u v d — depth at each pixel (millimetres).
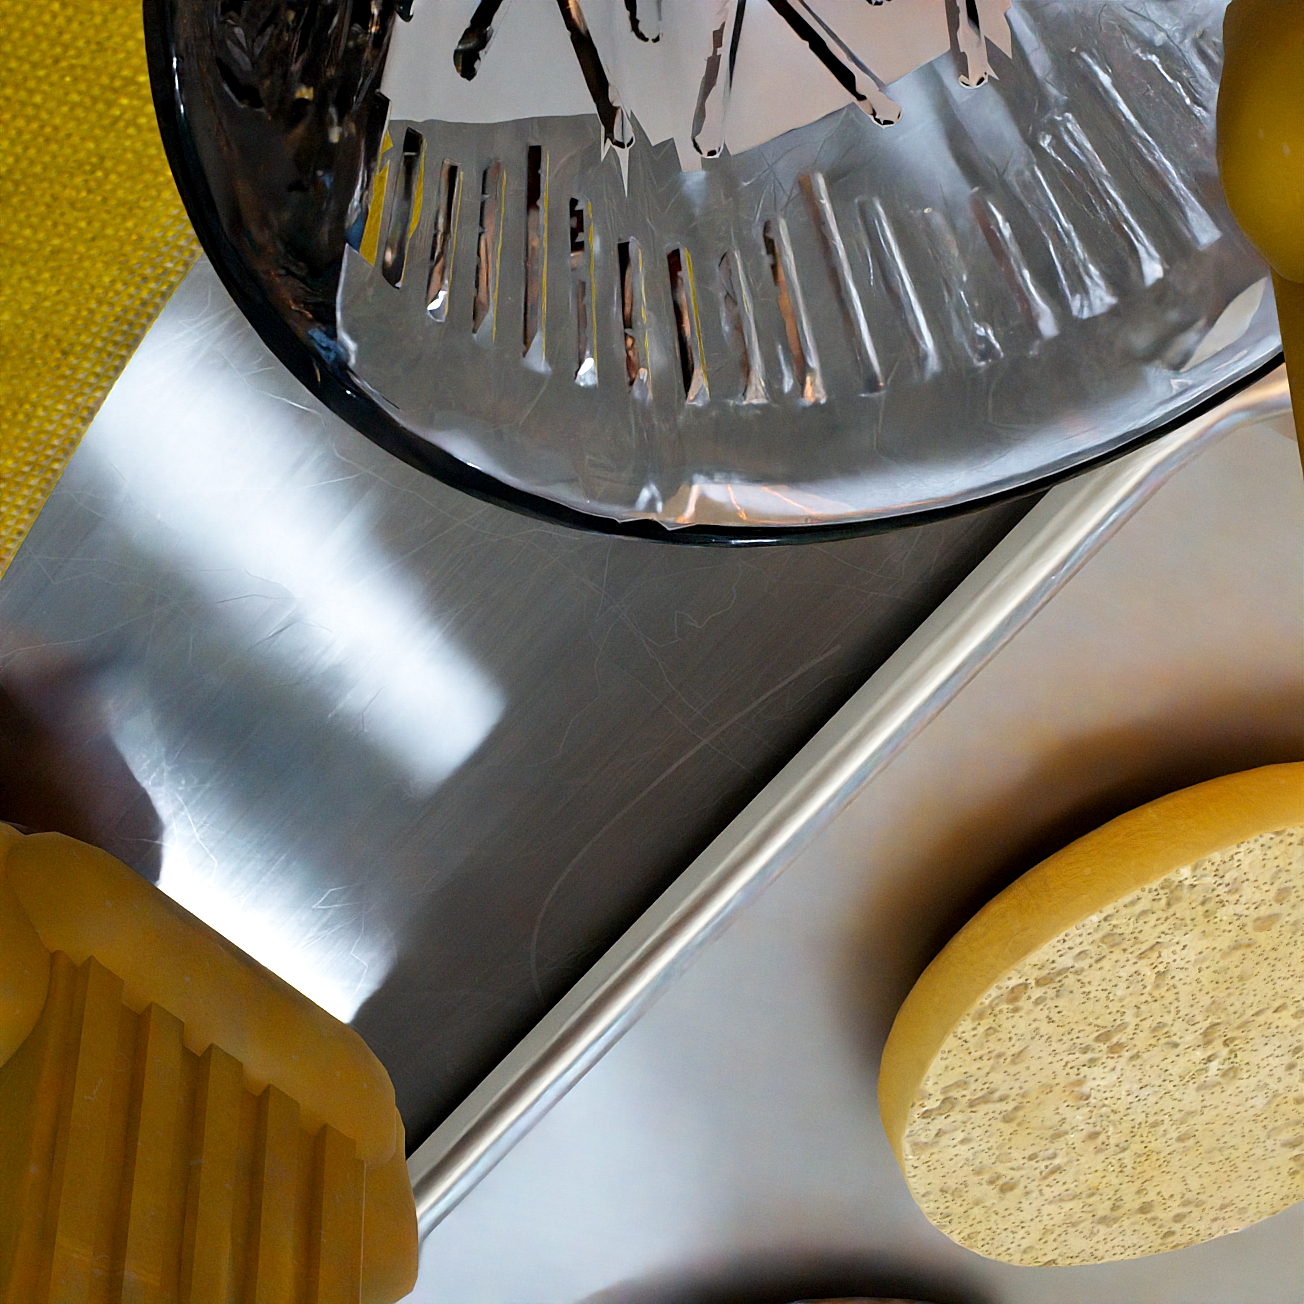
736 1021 462
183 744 389
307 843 408
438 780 408
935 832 445
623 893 435
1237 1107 481
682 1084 469
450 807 412
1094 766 445
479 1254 484
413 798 409
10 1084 171
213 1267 172
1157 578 421
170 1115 176
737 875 400
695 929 404
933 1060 448
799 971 458
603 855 428
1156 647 431
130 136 323
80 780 388
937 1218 477
